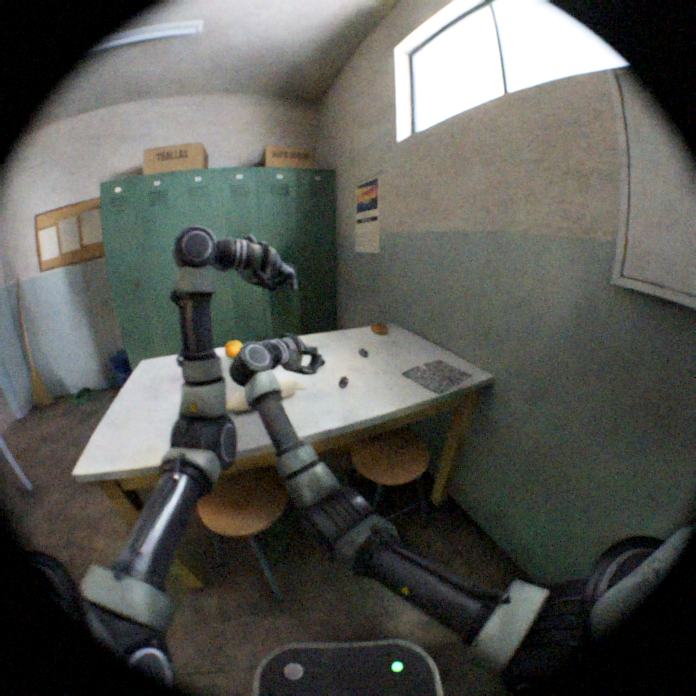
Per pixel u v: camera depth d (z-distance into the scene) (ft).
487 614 0.515
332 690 1.015
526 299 2.371
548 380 2.240
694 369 0.944
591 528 1.678
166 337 5.727
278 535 3.227
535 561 2.266
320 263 6.795
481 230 2.729
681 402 1.040
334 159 6.140
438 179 3.146
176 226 5.014
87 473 1.290
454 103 2.813
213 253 1.278
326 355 3.415
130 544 0.612
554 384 2.179
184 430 1.232
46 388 5.235
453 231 3.135
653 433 1.252
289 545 3.087
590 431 1.820
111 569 0.486
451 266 3.301
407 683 1.053
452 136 2.704
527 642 0.368
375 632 1.974
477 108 2.228
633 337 1.424
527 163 1.964
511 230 2.365
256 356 1.585
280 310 6.784
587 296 1.766
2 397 4.923
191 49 3.085
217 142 5.844
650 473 1.226
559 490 2.099
